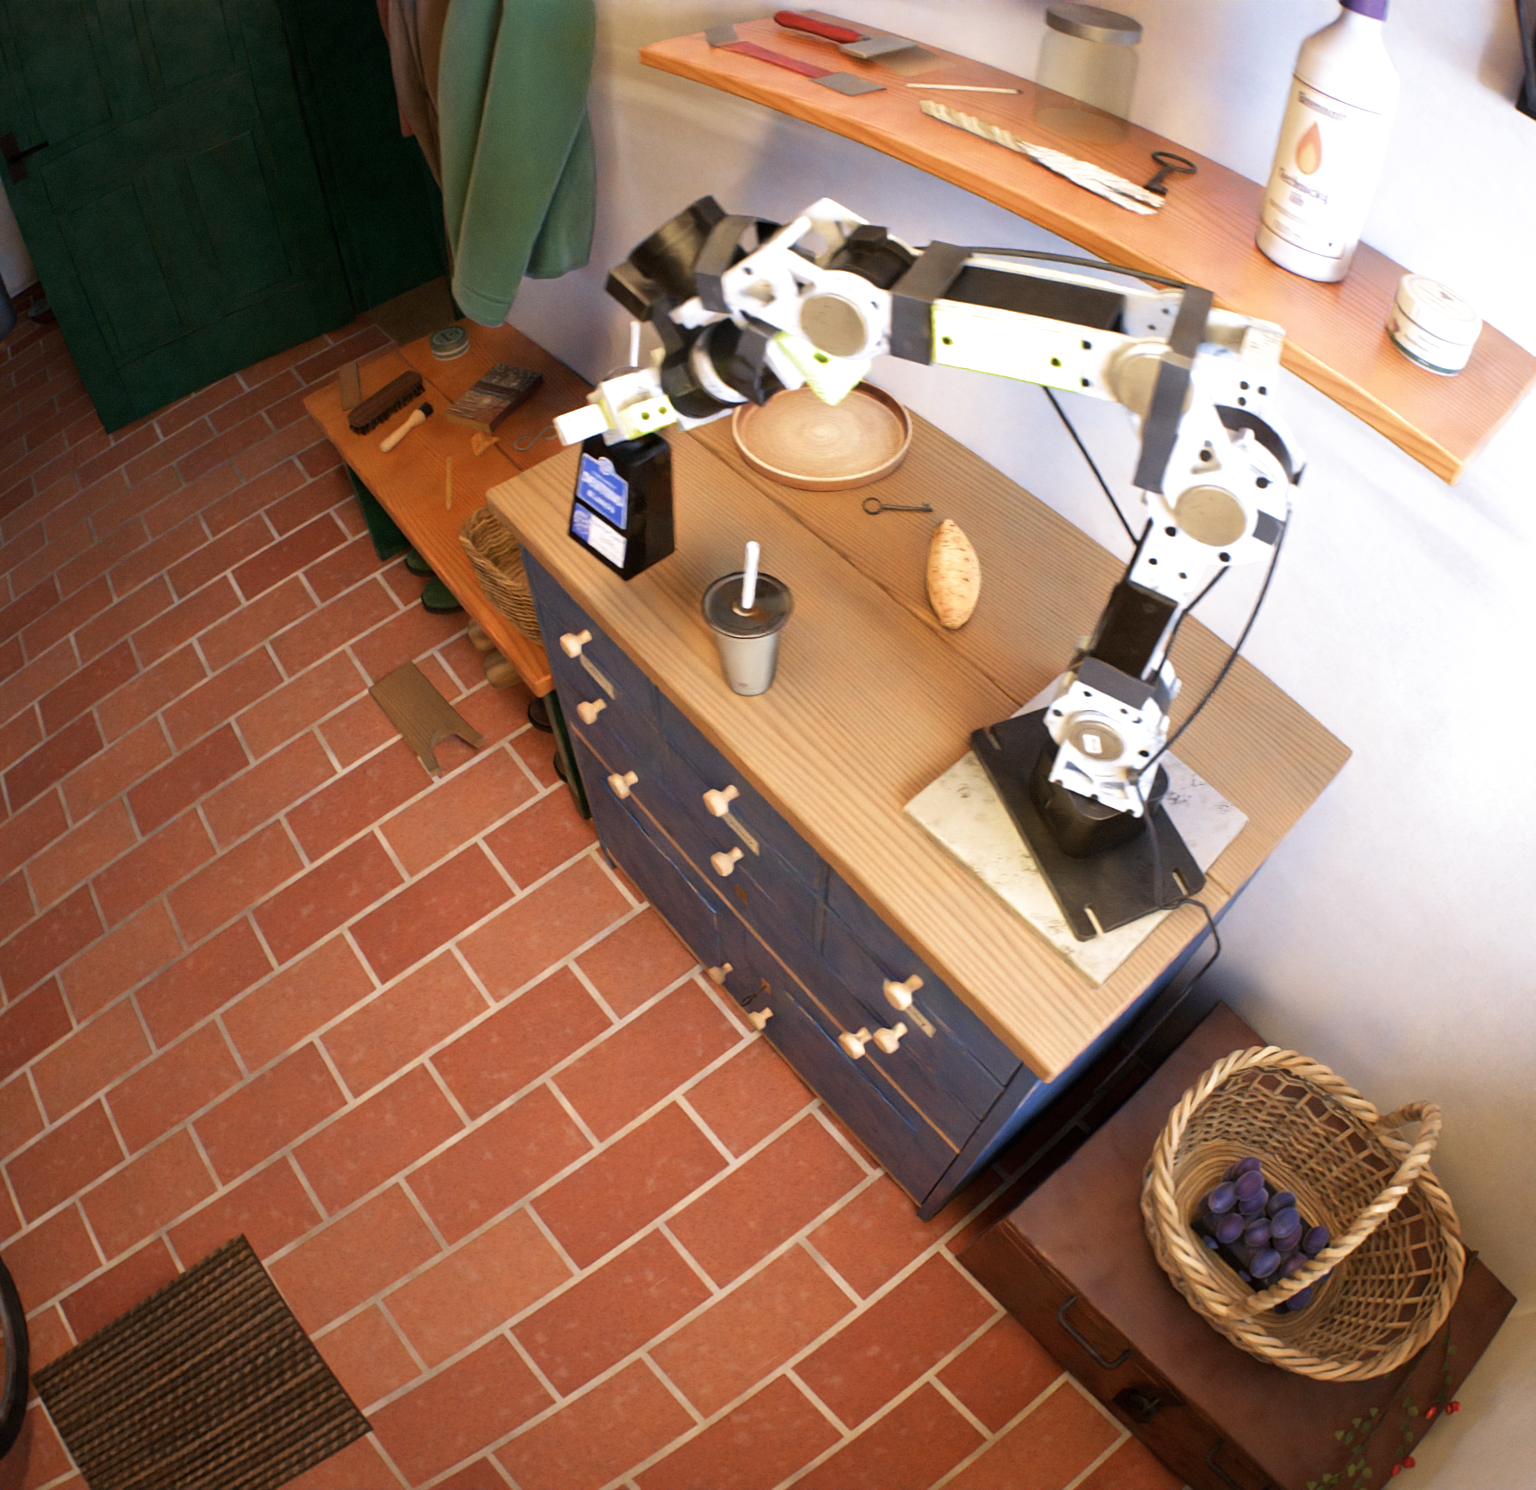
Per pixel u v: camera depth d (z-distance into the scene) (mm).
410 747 1958
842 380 623
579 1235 1455
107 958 1703
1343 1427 879
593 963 1723
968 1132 1051
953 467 1137
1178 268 567
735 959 1444
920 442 1162
